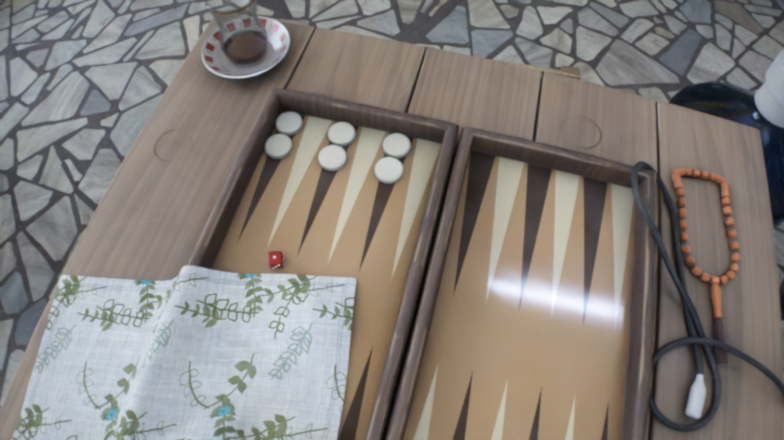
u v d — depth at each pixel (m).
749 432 0.379
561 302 0.427
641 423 0.358
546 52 1.260
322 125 0.509
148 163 0.495
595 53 1.264
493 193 0.475
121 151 1.108
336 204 0.468
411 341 0.389
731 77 1.247
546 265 0.442
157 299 0.428
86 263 0.444
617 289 0.432
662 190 0.477
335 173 0.483
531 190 0.477
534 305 0.425
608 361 0.403
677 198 0.483
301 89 0.539
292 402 0.385
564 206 0.469
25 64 1.249
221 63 0.550
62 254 0.989
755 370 0.403
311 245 0.449
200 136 0.510
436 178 0.454
